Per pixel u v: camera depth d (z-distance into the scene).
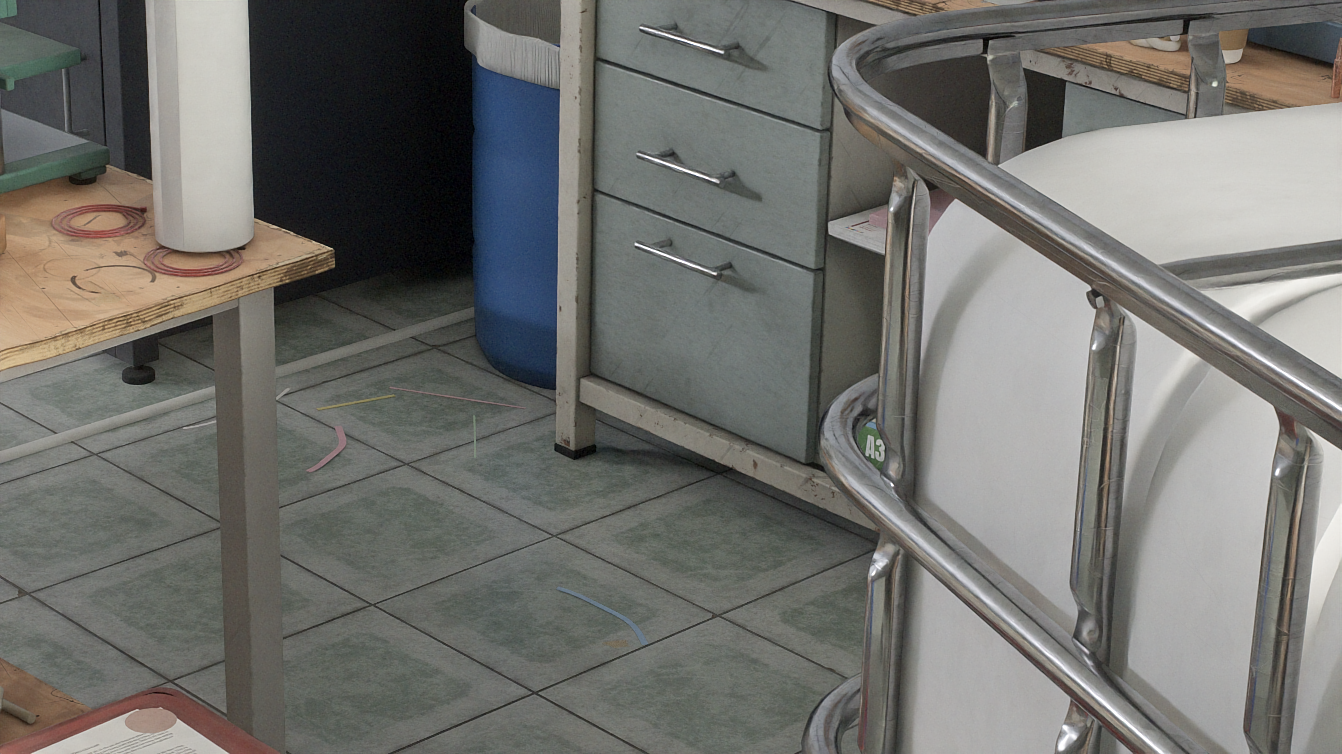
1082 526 1.511
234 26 2.577
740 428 3.870
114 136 4.170
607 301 3.999
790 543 3.875
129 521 3.884
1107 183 1.657
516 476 4.047
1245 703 1.391
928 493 1.718
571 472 4.063
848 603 3.720
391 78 4.471
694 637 3.625
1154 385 1.516
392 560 3.799
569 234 3.987
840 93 1.677
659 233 3.889
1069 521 1.571
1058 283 1.611
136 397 4.264
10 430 4.144
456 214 4.645
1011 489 1.625
